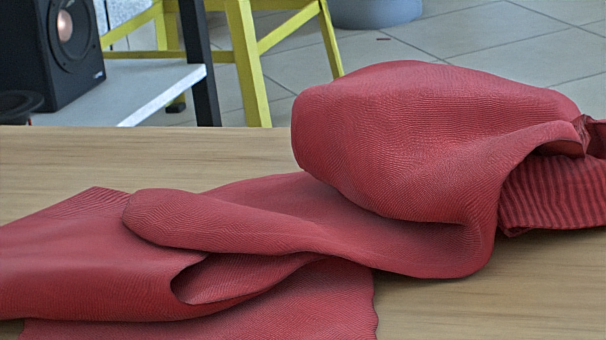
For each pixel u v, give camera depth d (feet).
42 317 1.336
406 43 11.636
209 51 8.803
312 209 1.488
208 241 1.357
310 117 1.513
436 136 1.475
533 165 1.443
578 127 1.460
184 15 8.693
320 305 1.306
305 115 1.518
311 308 1.302
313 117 1.511
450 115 1.491
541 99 1.508
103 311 1.311
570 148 1.430
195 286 1.337
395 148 1.457
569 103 1.531
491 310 1.292
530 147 1.373
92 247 1.408
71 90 8.336
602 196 1.413
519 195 1.417
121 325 1.324
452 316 1.290
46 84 8.183
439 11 12.322
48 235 1.462
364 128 1.480
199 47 8.728
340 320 1.281
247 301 1.338
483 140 1.459
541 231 1.426
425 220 1.390
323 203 1.503
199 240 1.362
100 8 11.485
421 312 1.304
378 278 1.373
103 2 10.728
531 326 1.259
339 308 1.302
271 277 1.334
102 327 1.325
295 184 1.560
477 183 1.346
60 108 8.258
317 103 1.520
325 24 10.200
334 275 1.364
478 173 1.354
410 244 1.391
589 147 1.482
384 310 1.315
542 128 1.405
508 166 1.351
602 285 1.311
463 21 11.994
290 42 12.004
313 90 1.541
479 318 1.282
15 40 8.156
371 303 1.317
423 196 1.386
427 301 1.321
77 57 8.342
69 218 1.518
